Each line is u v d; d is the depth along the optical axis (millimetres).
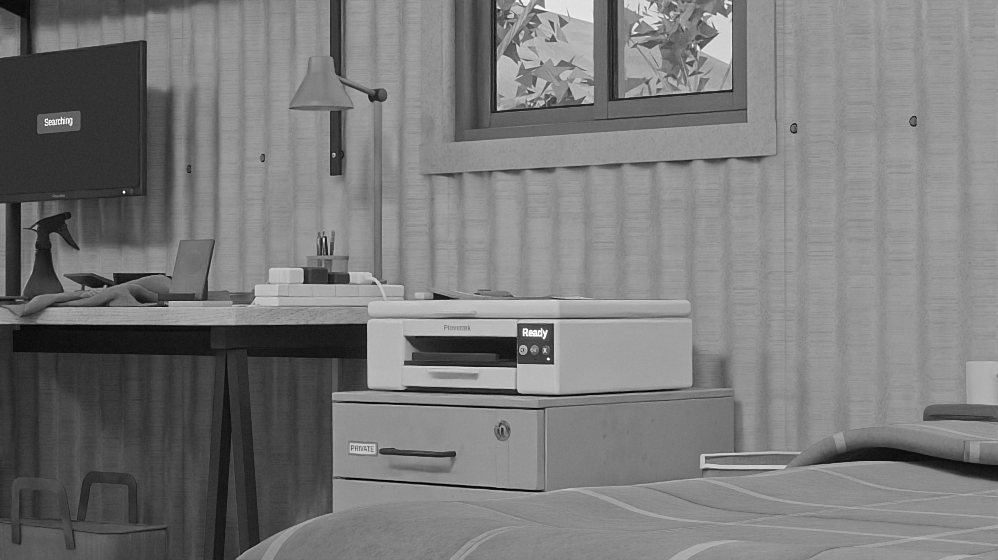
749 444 3775
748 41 3765
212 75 4674
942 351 3531
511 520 1586
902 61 3586
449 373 3549
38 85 4759
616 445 3496
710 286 3829
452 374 3544
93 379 4917
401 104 4307
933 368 3533
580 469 3426
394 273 4323
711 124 3858
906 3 3586
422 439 3503
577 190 4028
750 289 3778
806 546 1386
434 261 4234
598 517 1709
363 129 4378
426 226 4271
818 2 3687
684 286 3873
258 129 4576
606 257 3979
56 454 5005
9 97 4825
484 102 4247
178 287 3839
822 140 3684
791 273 3728
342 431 3618
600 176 3982
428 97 4244
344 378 4411
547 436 3366
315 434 4465
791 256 3728
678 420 3622
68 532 4036
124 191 4571
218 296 4232
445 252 4227
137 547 4027
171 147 4731
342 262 4419
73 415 4964
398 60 4323
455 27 4249
